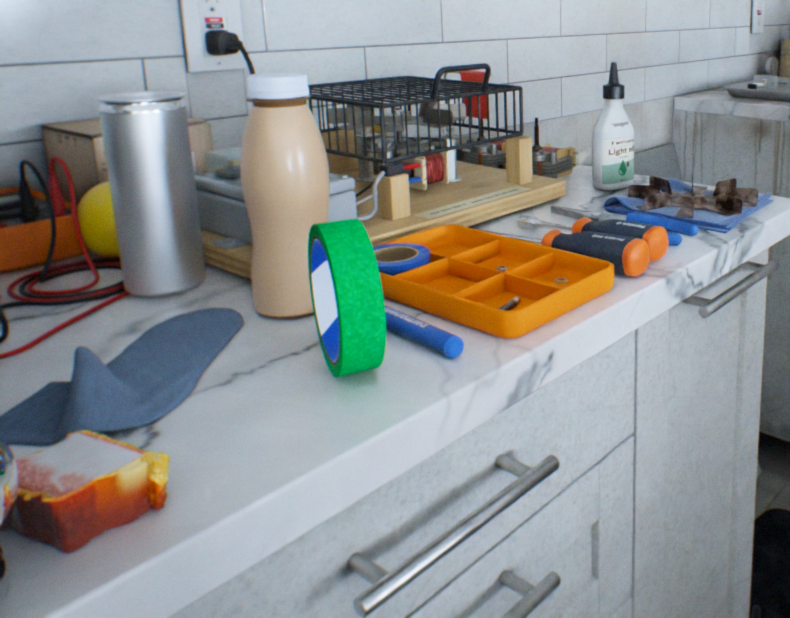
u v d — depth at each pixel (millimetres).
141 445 405
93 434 366
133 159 572
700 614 951
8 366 489
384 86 879
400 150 820
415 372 486
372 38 1136
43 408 436
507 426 575
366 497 471
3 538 335
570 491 658
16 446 403
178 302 594
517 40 1395
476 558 566
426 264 628
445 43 1255
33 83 798
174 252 598
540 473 551
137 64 878
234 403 447
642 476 761
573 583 698
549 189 879
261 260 557
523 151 872
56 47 811
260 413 437
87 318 563
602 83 1629
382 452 419
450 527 538
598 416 679
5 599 301
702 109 1847
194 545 337
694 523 900
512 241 686
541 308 547
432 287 619
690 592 917
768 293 1834
